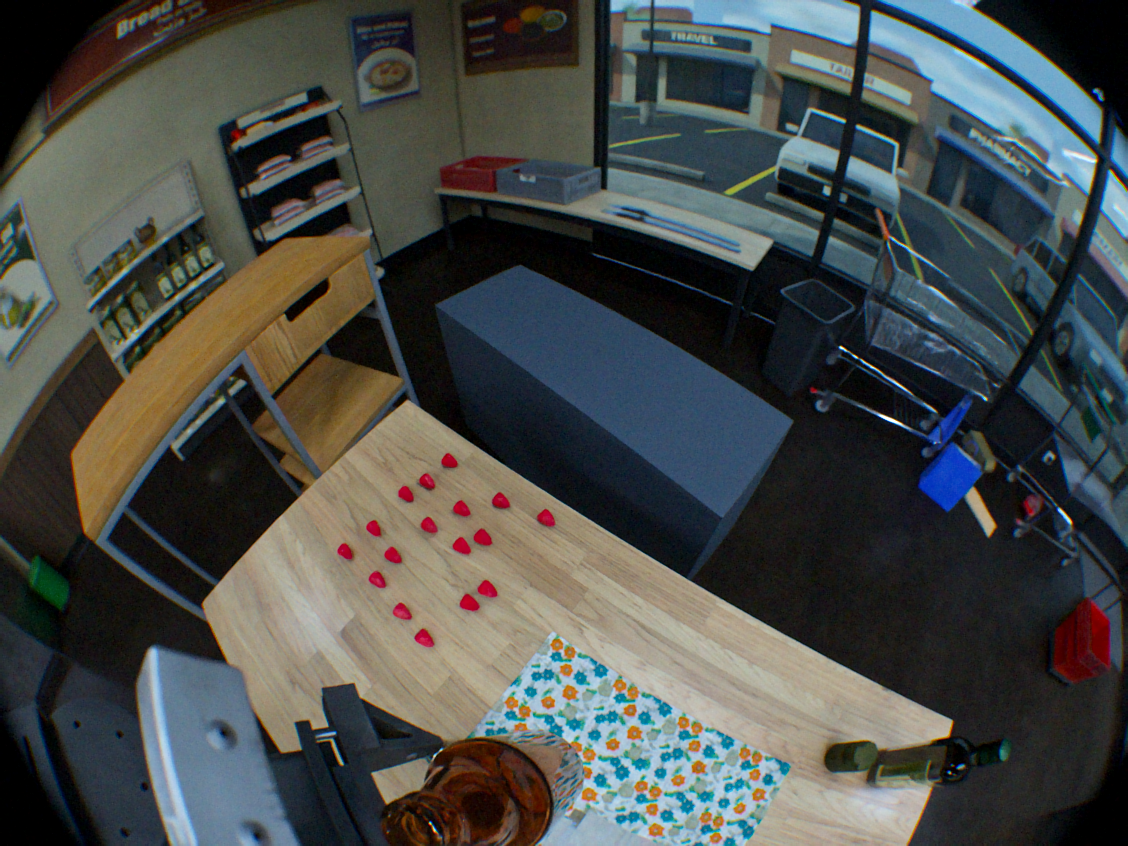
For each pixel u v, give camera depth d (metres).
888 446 1.711
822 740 0.376
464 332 1.104
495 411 1.254
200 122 1.032
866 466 1.636
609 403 0.884
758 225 3.563
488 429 1.401
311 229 2.150
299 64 1.310
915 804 0.262
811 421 1.818
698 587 0.540
